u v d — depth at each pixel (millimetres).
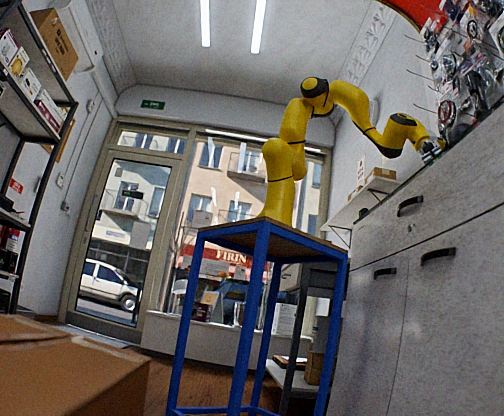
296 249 1301
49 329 544
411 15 1640
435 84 1508
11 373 236
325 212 3762
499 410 355
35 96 1736
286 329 3087
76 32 2264
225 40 3111
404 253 893
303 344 2920
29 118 1862
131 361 507
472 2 1066
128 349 2842
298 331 1548
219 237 1197
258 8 2618
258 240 994
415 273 805
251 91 3890
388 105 2319
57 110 2069
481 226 559
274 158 1275
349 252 2751
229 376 2588
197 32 3036
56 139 2098
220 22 2872
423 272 764
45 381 262
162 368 2365
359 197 2134
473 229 585
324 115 1441
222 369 2840
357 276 1238
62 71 1970
